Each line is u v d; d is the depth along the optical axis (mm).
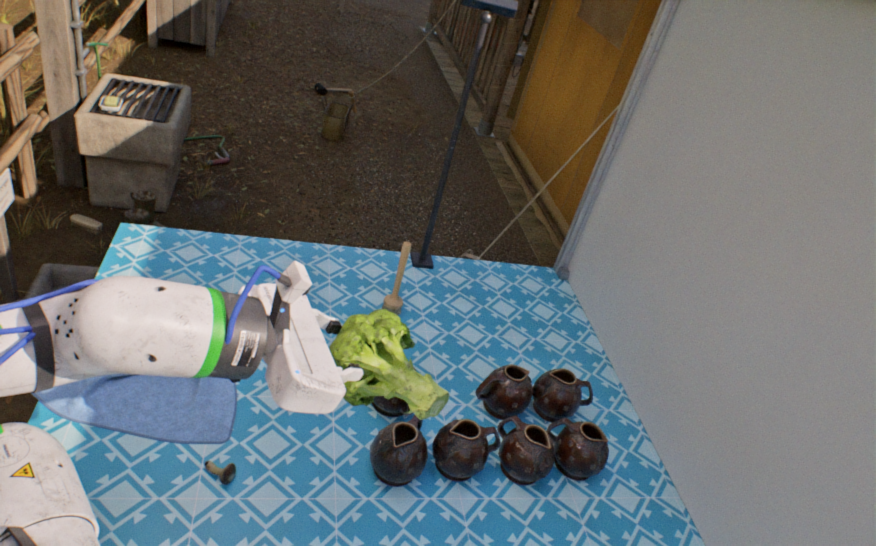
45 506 732
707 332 1270
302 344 767
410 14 7724
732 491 1161
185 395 1215
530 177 4493
